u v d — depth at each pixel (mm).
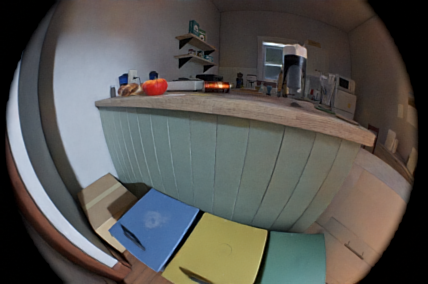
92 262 176
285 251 263
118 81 805
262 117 285
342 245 219
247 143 358
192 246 313
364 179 220
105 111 651
